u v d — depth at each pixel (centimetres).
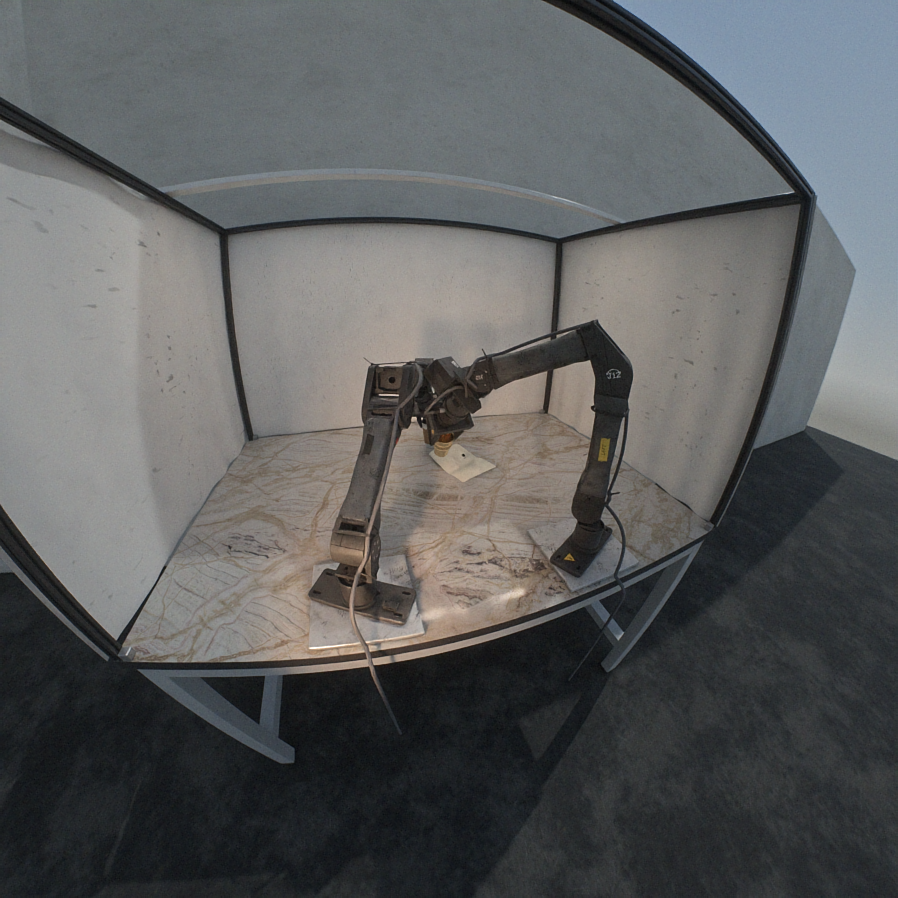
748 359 51.7
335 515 70.7
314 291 97.0
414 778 65.2
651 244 71.4
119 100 47.6
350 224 90.1
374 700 90.2
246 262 84.5
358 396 118.4
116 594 32.8
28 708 47.6
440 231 99.9
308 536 62.9
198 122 62.1
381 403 55.9
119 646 28.3
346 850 44.6
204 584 45.7
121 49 39.7
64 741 45.2
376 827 51.0
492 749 74.5
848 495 194.2
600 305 99.3
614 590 56.6
